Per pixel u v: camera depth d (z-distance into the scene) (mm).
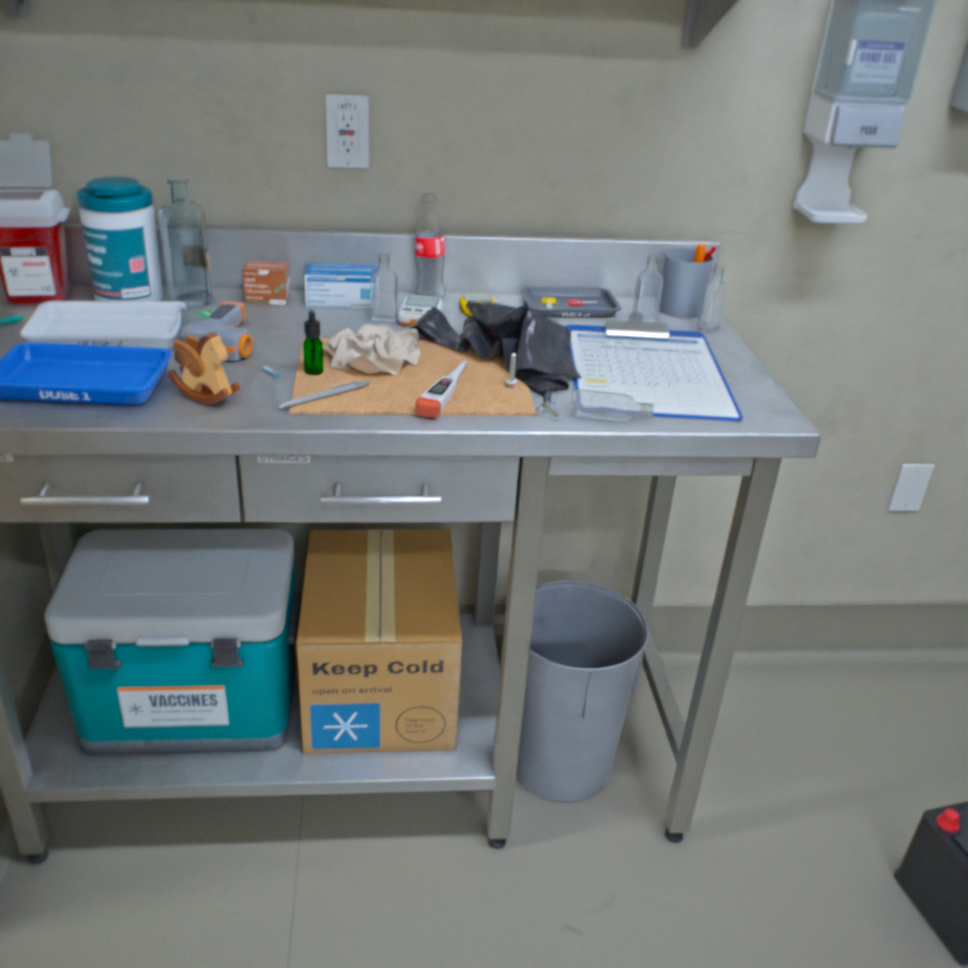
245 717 1619
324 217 1638
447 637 1566
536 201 1653
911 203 1708
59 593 1537
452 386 1320
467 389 1350
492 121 1579
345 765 1649
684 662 2206
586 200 1659
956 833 1612
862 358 1861
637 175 1644
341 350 1382
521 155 1611
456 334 1510
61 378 1314
